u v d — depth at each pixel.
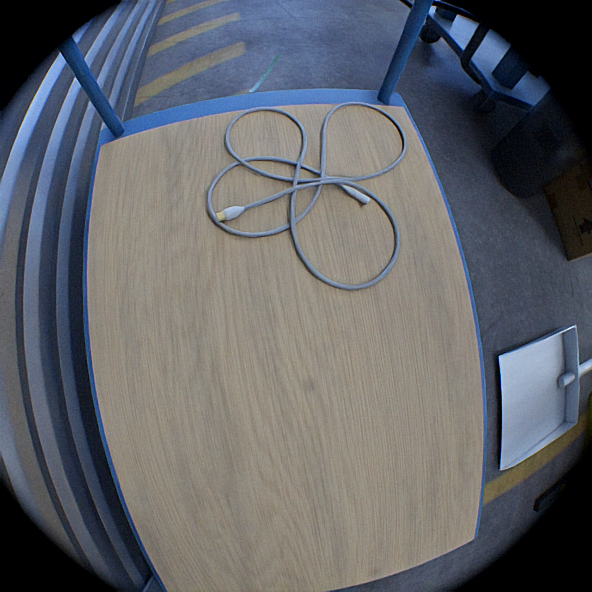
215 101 0.451
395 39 0.747
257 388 0.366
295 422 0.361
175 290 0.382
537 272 0.611
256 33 0.715
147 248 0.390
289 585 0.310
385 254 0.401
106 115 0.371
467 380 0.377
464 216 0.622
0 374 0.221
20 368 0.263
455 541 0.327
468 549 0.477
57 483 0.264
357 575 0.316
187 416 0.356
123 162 0.413
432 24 0.603
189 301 0.381
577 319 0.597
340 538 0.331
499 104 0.723
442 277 0.400
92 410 0.421
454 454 0.357
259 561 0.319
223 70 0.673
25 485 0.196
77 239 0.450
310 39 0.716
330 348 0.378
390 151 0.432
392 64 0.370
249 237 0.397
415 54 0.735
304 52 0.699
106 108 0.359
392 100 0.470
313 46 0.708
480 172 0.650
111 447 0.341
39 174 0.328
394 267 0.399
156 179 0.408
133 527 0.328
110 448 0.341
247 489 0.342
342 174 0.419
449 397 0.372
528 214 0.640
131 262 0.386
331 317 0.384
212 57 0.685
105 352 0.364
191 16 0.742
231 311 0.381
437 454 0.357
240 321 0.379
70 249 0.425
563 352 0.574
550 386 0.552
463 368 0.379
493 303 0.590
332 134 0.432
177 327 0.375
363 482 0.349
